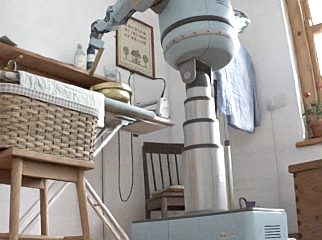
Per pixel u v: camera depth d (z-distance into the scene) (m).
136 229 1.637
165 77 3.470
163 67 3.481
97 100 2.036
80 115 1.550
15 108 1.350
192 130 1.664
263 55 2.940
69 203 2.487
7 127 1.316
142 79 3.249
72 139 1.513
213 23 1.674
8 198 2.190
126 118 2.219
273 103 2.788
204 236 1.435
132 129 2.618
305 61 2.818
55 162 1.417
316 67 2.769
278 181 2.655
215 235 1.408
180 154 3.083
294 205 2.576
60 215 2.418
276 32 2.902
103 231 2.622
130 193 2.620
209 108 1.699
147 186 2.867
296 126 2.676
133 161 2.977
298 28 2.897
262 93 2.889
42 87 1.826
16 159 1.322
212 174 1.595
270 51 2.908
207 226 1.436
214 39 1.664
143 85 3.242
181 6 1.710
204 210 1.550
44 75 2.537
